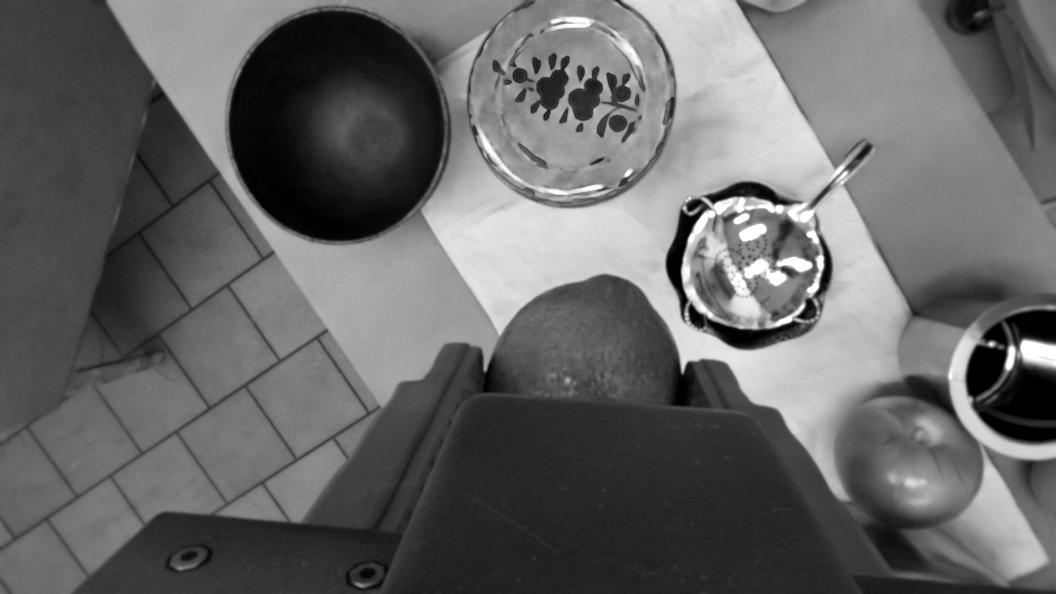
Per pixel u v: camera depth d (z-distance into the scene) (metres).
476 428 0.060
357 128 0.389
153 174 1.391
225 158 0.424
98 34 0.918
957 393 0.328
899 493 0.338
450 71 0.401
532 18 0.275
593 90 0.278
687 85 0.389
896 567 0.332
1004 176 0.380
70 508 1.512
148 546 0.075
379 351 0.431
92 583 0.069
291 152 0.378
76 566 1.530
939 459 0.335
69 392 1.176
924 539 0.369
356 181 0.390
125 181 1.106
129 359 1.324
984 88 0.655
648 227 0.402
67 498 1.510
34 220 0.927
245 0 0.410
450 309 0.422
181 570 0.071
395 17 0.403
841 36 0.379
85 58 0.909
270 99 0.359
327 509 0.101
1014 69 0.577
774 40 0.383
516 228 0.410
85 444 1.487
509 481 0.051
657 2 0.385
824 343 0.400
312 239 0.339
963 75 0.650
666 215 0.400
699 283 0.370
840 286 0.395
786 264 0.367
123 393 1.462
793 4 0.340
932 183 0.385
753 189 0.362
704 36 0.385
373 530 0.080
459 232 0.413
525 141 0.283
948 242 0.388
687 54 0.387
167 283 1.419
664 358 0.165
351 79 0.377
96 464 1.491
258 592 0.069
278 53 0.343
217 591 0.069
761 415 0.141
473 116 0.283
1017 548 0.404
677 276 0.377
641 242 0.403
